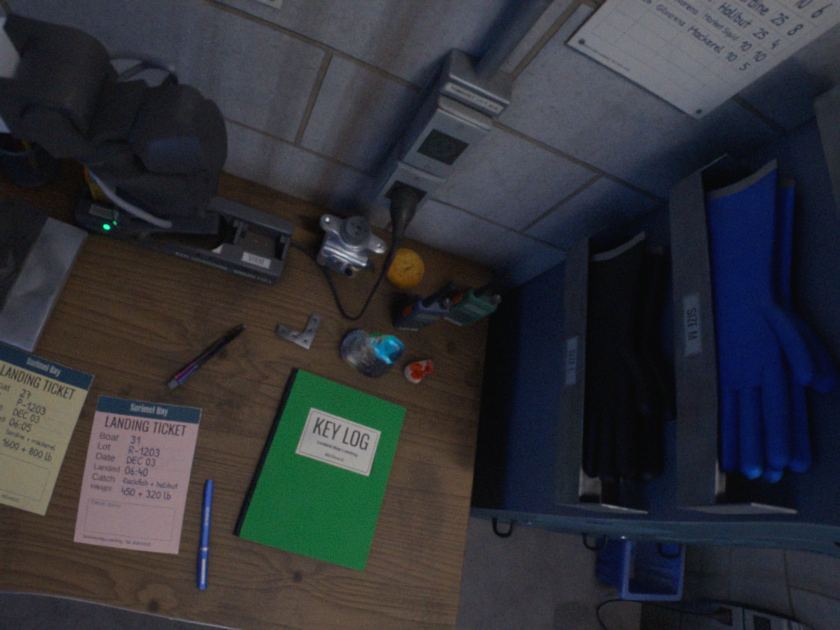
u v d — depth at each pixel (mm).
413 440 873
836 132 450
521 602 1782
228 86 698
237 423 775
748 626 1493
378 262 946
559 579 1862
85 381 712
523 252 978
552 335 942
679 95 581
